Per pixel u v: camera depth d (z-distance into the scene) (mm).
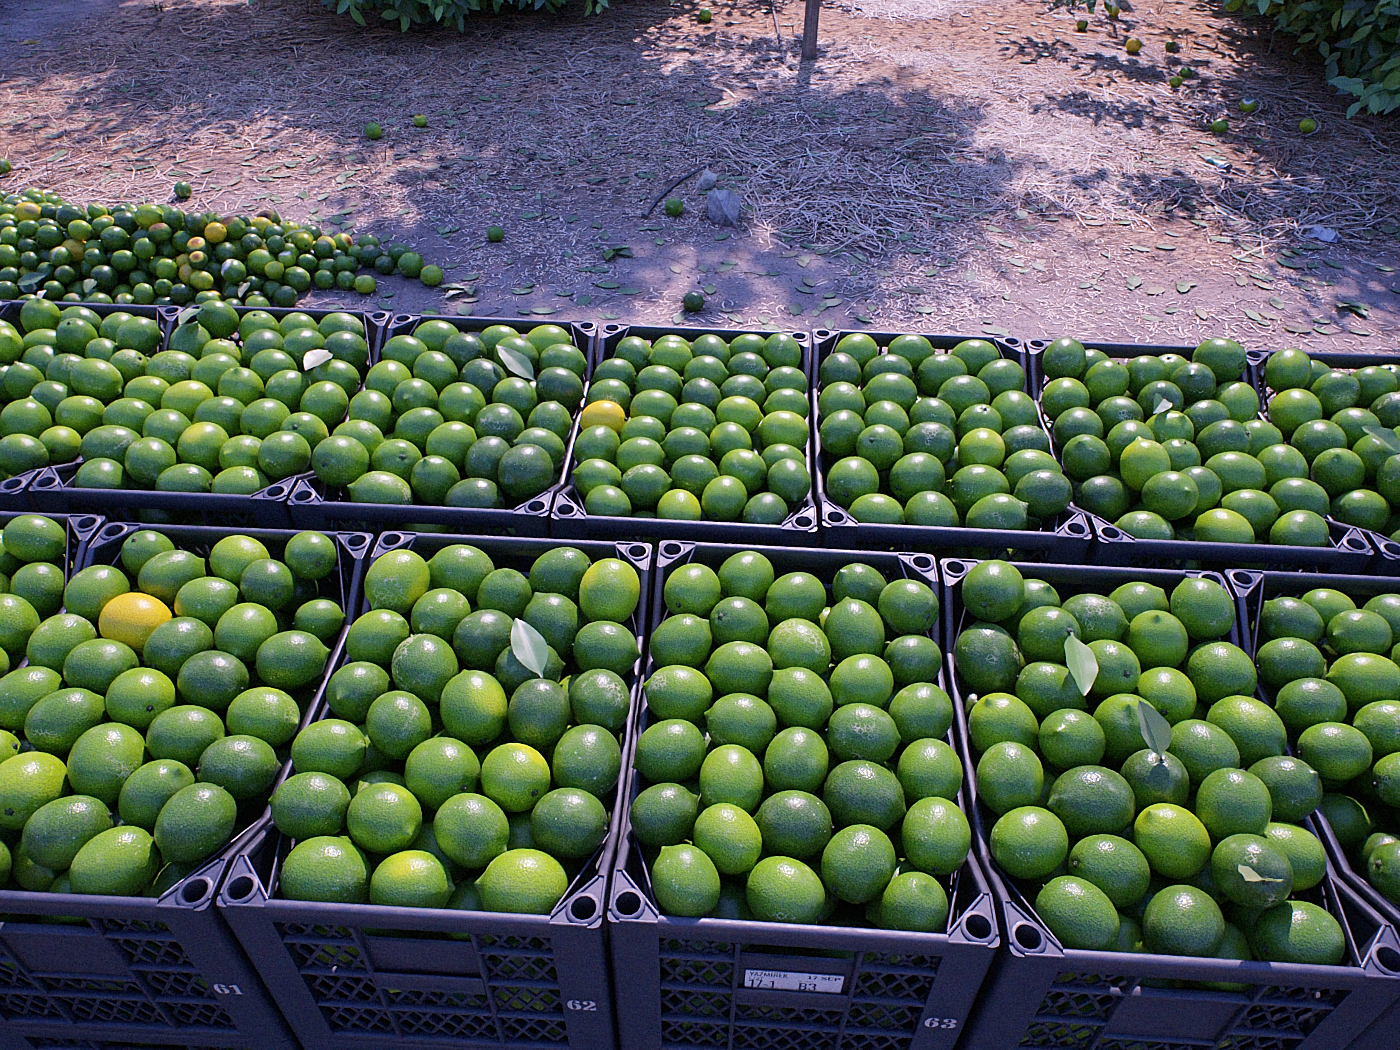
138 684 1088
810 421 1750
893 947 914
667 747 1051
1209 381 1582
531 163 3839
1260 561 1331
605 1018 1038
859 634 1182
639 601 1257
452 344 1658
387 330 1718
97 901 922
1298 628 1207
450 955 976
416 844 1019
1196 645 1307
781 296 3054
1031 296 3078
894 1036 1039
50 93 4368
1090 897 921
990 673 1165
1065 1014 982
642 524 1342
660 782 1064
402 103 4323
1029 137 4110
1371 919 939
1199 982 956
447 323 1723
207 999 1056
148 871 963
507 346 1647
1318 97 4575
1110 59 4963
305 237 3067
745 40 5137
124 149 3885
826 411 1575
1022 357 1685
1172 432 1507
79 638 1174
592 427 1484
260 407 1499
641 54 4927
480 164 3826
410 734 1071
